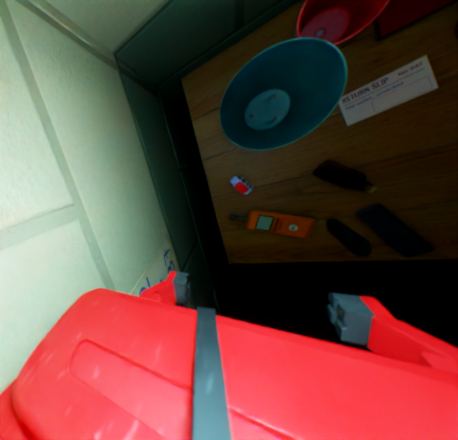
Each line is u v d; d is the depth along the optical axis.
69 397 0.066
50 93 0.192
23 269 0.138
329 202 0.427
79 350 0.087
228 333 0.077
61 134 0.194
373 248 0.413
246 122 0.458
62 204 0.176
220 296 0.692
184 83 0.504
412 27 0.308
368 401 0.050
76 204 0.193
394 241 0.380
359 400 0.051
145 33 0.313
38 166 0.163
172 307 0.098
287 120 0.409
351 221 0.418
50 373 0.077
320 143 0.405
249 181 0.496
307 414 0.050
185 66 0.462
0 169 0.136
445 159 0.330
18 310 0.130
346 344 1.177
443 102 0.314
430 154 0.337
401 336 0.072
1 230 0.131
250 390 0.058
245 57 0.425
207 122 0.505
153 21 0.295
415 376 0.053
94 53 0.279
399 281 0.966
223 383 0.054
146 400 0.063
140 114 0.381
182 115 0.746
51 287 0.153
